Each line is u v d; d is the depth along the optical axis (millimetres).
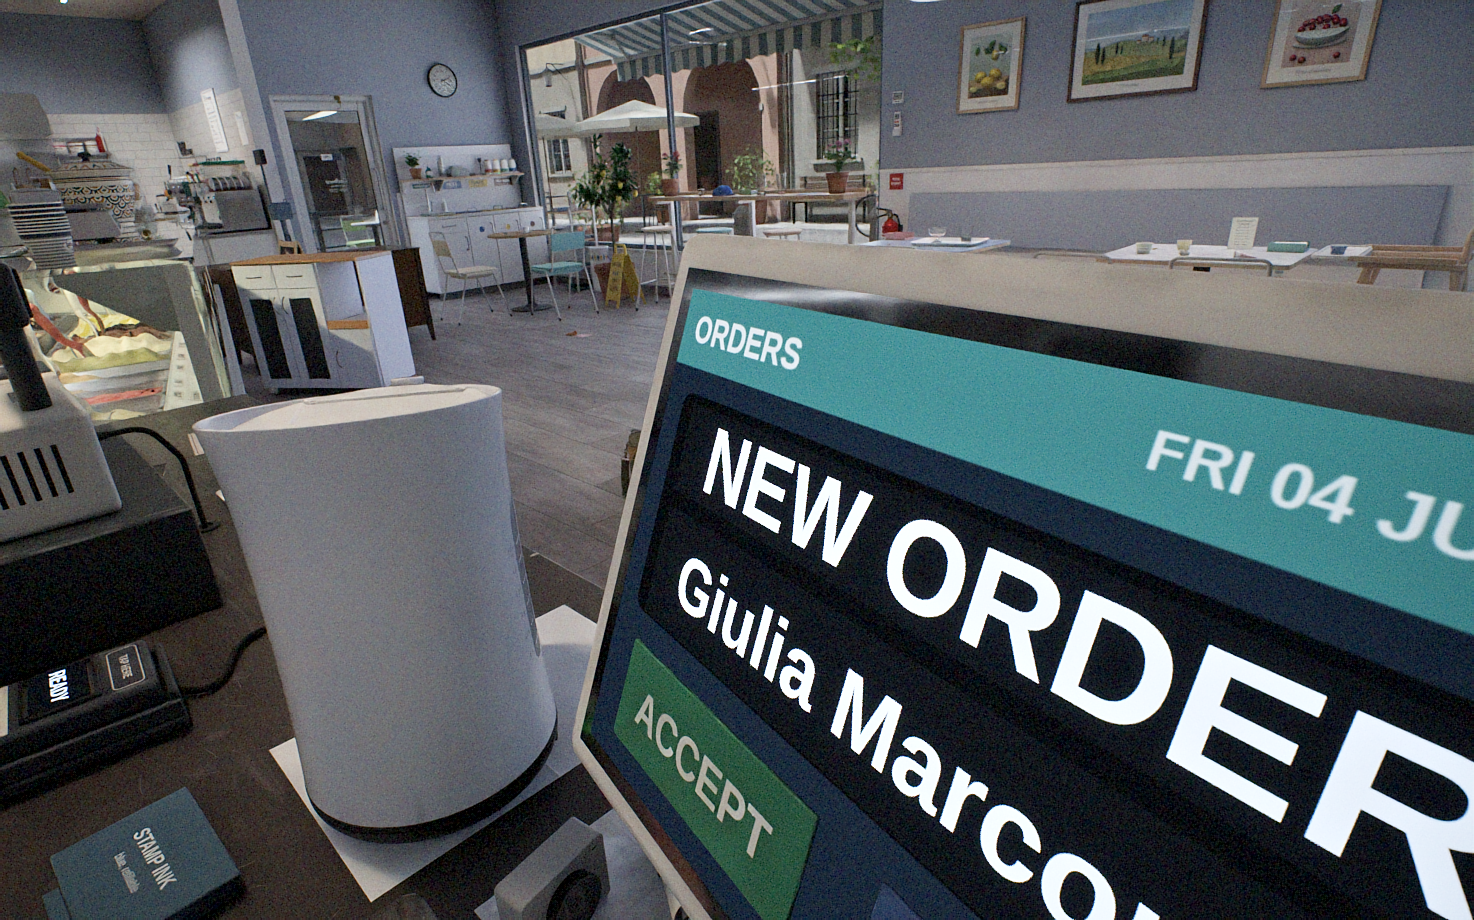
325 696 418
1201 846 108
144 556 691
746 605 194
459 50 8634
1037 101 5036
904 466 158
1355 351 101
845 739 164
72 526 682
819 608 174
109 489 695
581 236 7031
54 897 427
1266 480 107
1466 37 3630
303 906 430
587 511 3109
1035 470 135
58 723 530
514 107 9105
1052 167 5081
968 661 141
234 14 7138
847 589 167
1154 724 115
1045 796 127
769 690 184
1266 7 4101
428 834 449
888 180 5952
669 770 212
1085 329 130
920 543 153
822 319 182
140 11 8516
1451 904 88
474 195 9088
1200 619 111
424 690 423
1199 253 3725
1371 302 101
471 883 438
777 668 183
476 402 407
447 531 407
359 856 459
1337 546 100
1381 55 3848
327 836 475
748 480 198
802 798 173
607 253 8472
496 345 6214
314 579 390
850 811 161
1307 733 100
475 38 8729
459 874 444
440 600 414
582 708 262
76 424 668
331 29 7714
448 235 8436
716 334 217
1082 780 123
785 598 183
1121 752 118
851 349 174
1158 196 4660
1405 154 3883
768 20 7906
